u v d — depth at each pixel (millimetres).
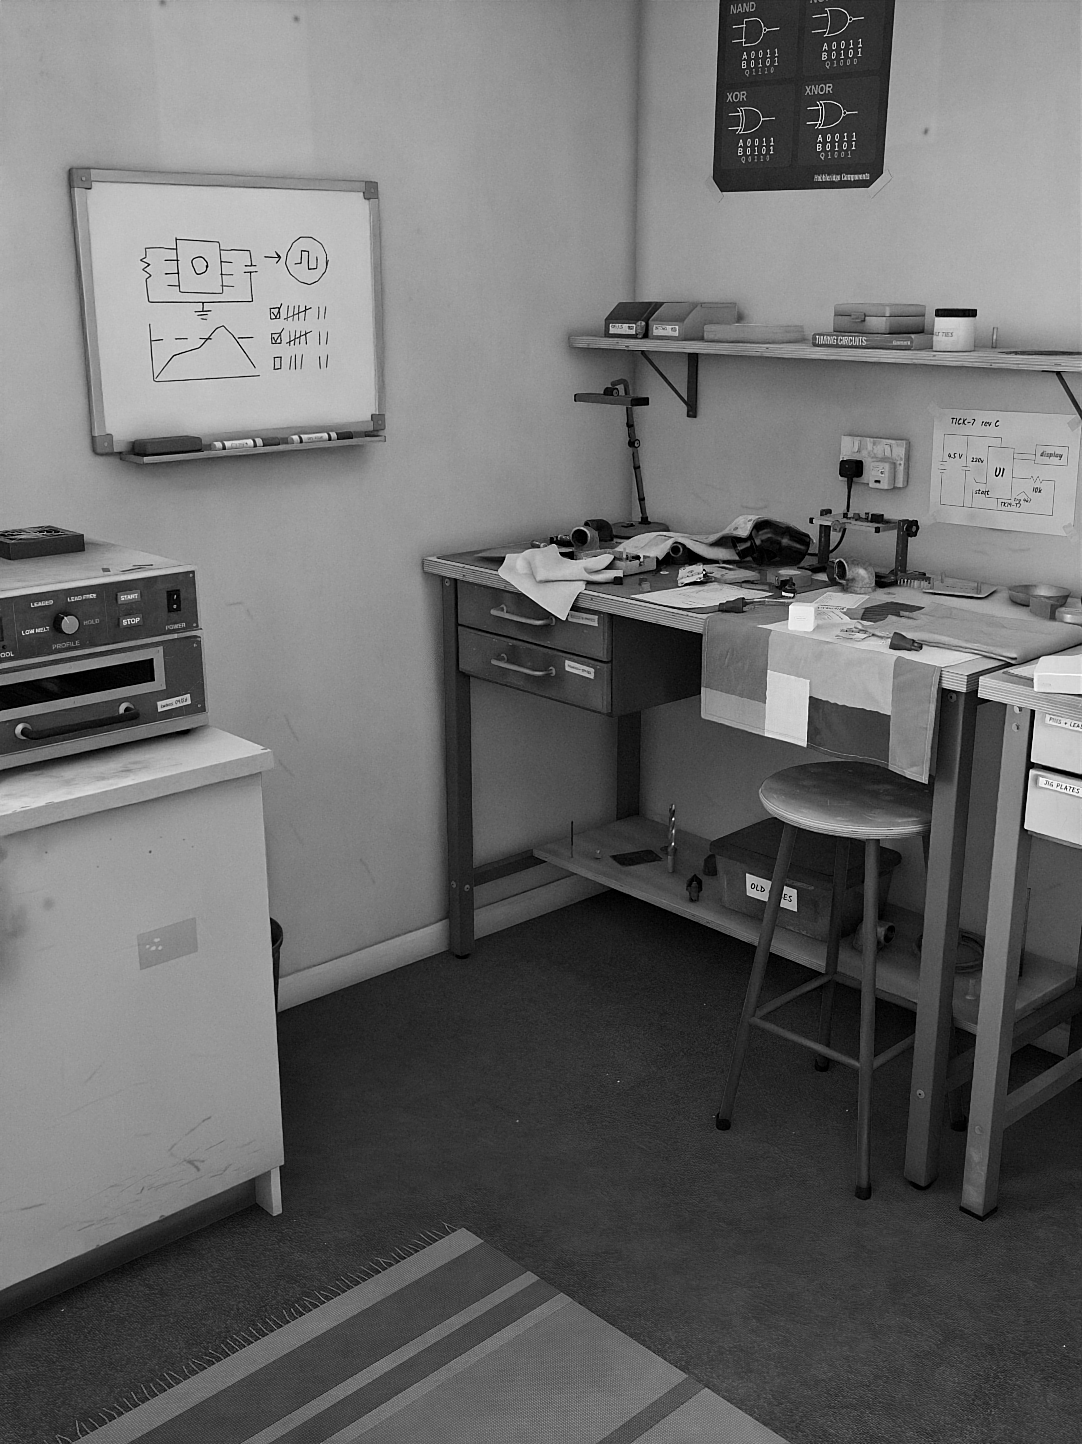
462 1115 2701
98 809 2002
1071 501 2673
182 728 2218
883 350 2641
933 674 2214
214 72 2569
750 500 3210
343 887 3138
